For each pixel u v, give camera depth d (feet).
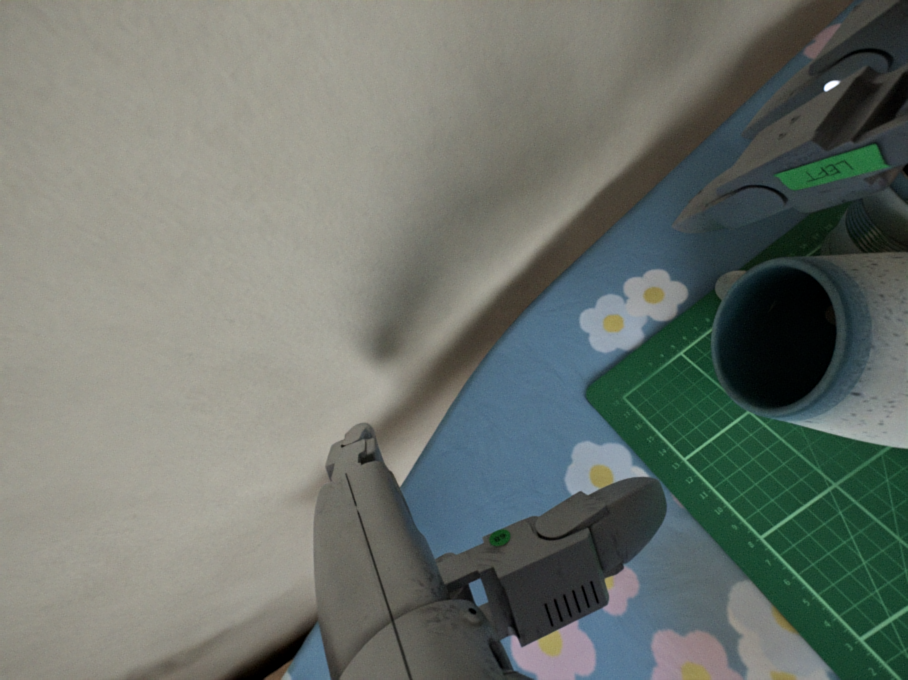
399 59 0.490
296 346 0.737
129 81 0.353
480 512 0.839
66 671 1.058
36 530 0.649
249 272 0.564
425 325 0.989
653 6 0.713
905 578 0.575
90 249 0.423
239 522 1.095
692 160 0.952
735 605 0.636
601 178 1.040
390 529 0.397
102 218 0.410
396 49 0.479
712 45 0.931
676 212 0.919
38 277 0.411
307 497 1.280
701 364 0.775
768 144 0.380
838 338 0.456
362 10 0.428
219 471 0.862
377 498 0.440
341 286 0.702
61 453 0.577
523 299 1.276
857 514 0.617
